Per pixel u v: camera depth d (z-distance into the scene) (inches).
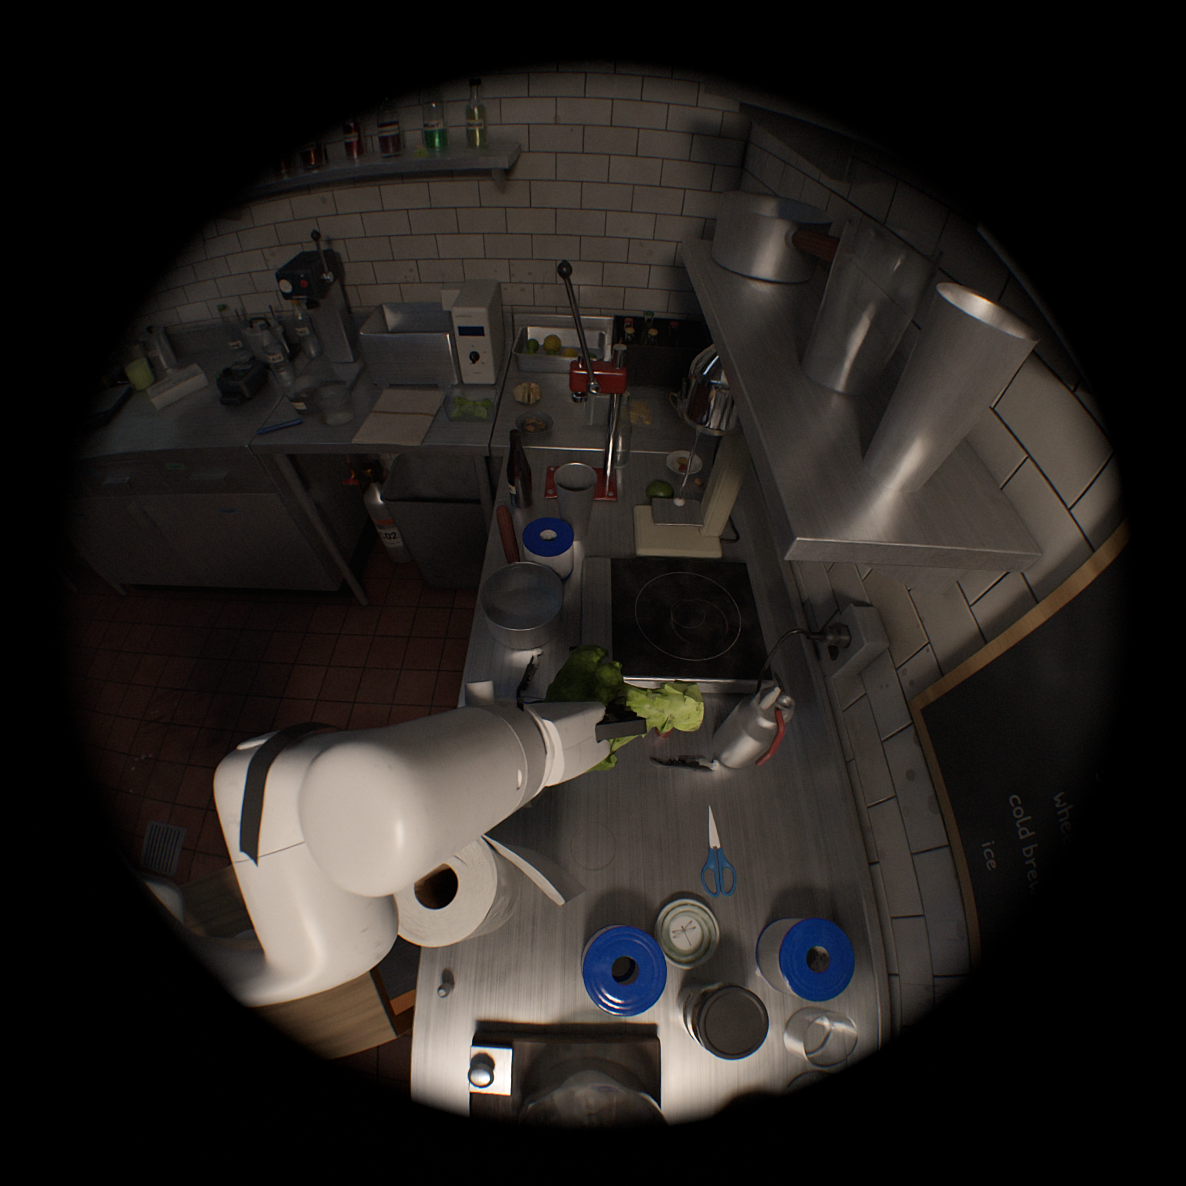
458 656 75.03
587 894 27.02
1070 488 14.11
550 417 53.21
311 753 8.36
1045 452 15.17
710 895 27.00
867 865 24.82
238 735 65.25
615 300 61.35
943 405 13.58
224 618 76.80
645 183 49.57
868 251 25.94
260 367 55.71
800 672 33.57
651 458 50.91
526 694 34.37
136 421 53.21
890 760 24.21
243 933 25.43
